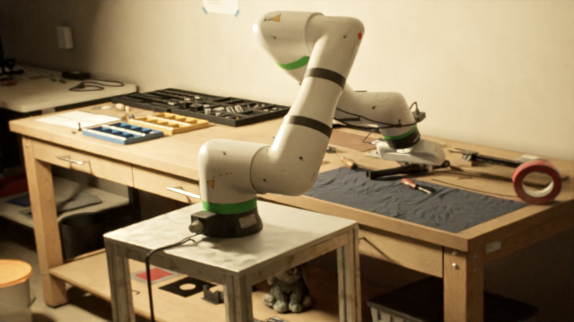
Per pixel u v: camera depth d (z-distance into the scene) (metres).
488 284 3.540
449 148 3.359
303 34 2.531
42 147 3.982
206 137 3.657
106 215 4.588
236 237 2.516
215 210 2.512
